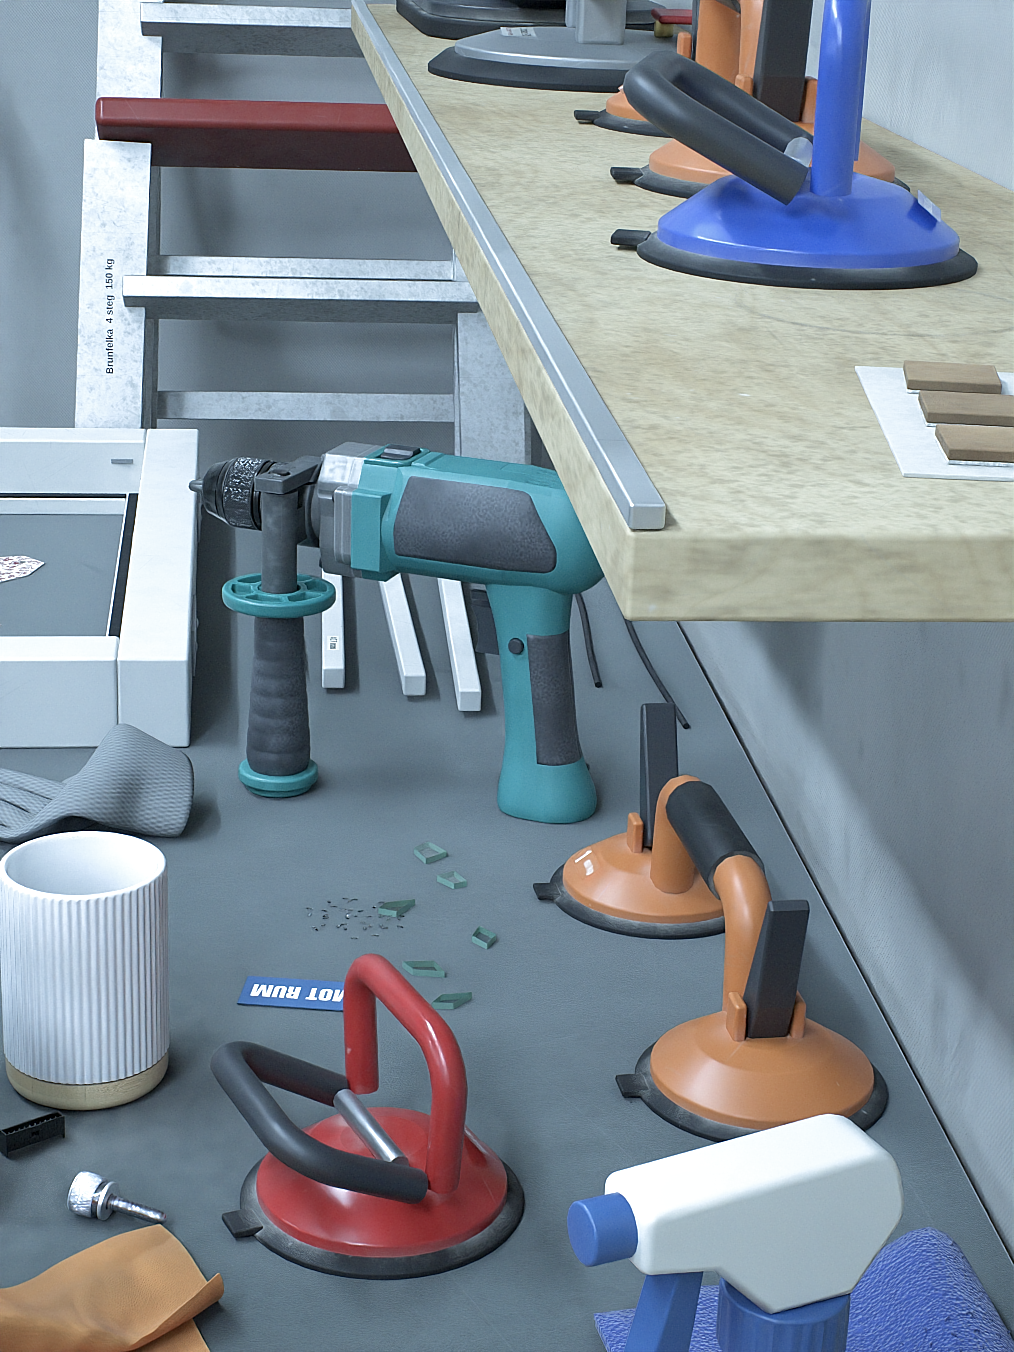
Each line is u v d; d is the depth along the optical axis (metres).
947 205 0.995
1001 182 1.069
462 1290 0.962
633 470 0.539
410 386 2.731
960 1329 0.893
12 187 2.614
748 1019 1.111
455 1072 0.956
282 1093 1.105
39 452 1.995
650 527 0.515
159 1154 1.051
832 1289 0.645
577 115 1.219
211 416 2.572
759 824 1.427
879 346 0.712
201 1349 0.915
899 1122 1.101
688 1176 0.626
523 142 1.143
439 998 1.196
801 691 1.458
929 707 1.182
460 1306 0.952
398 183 2.654
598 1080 1.128
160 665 1.490
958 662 1.134
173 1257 0.962
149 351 2.493
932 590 0.527
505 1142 1.071
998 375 0.674
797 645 1.469
